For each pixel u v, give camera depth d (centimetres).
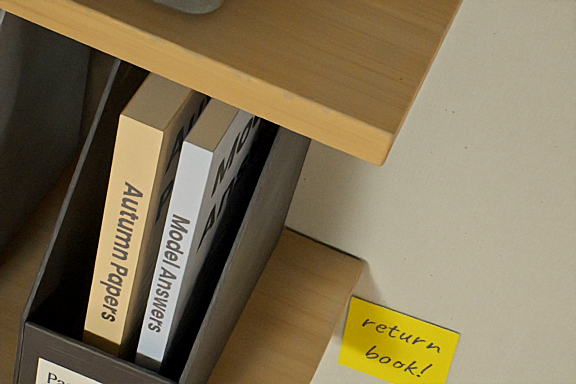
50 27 51.4
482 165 76.2
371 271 85.4
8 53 66.1
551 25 68.4
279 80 49.7
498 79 71.8
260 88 49.7
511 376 87.5
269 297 81.2
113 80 63.1
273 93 49.6
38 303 66.8
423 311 86.2
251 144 64.3
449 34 71.0
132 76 66.3
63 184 83.7
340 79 50.4
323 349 79.5
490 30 69.9
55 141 80.1
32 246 80.1
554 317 82.4
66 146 82.8
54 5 50.6
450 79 72.9
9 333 75.8
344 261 84.3
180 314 65.3
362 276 86.1
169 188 61.4
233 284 68.3
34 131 75.3
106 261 62.3
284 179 71.8
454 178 77.6
